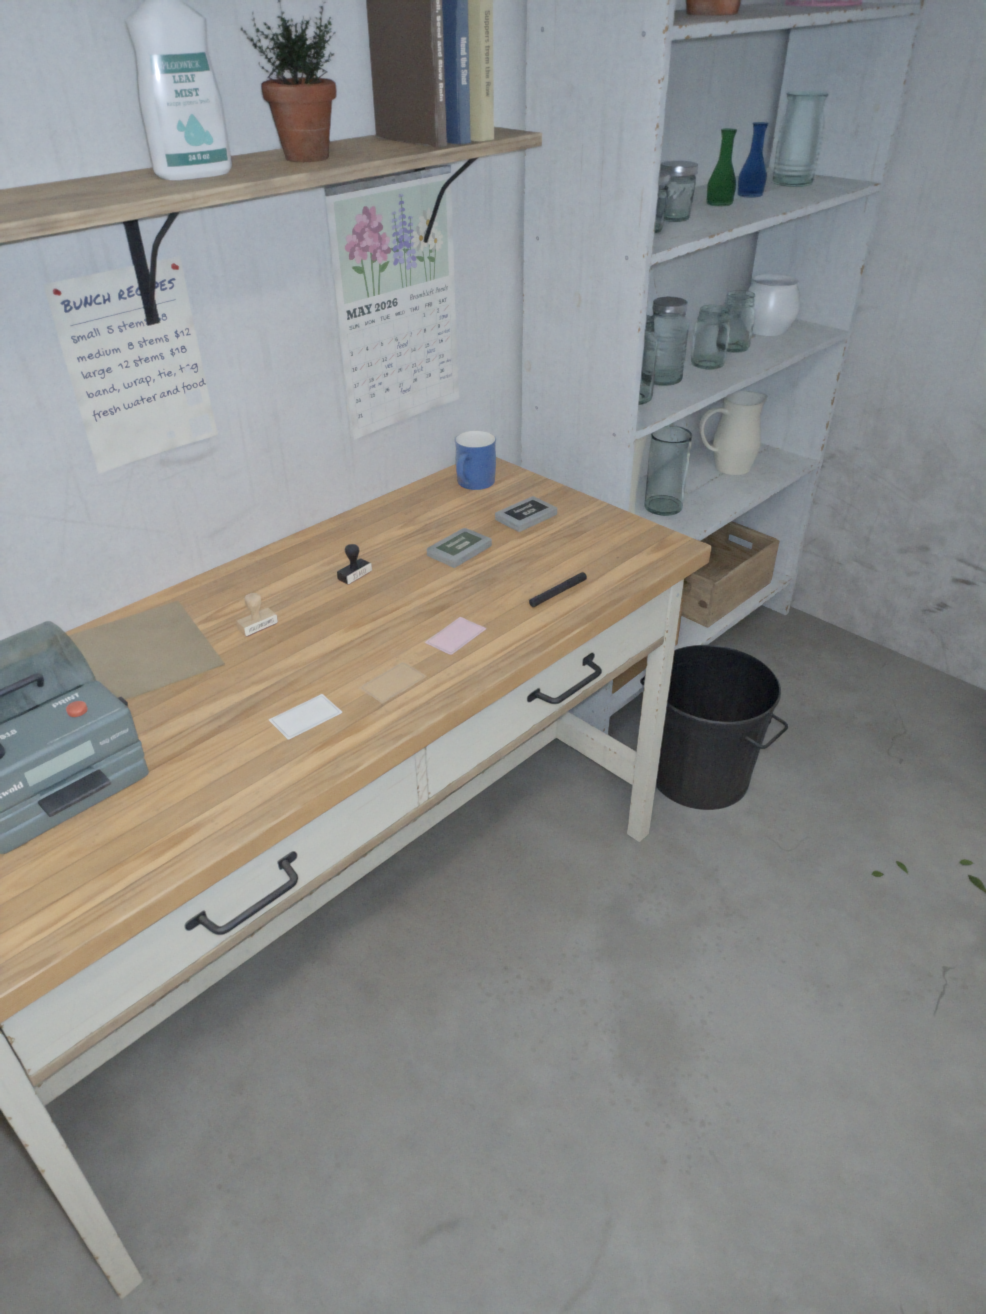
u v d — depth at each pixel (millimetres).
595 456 1974
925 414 2402
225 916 1242
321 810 1239
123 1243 1511
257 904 1215
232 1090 1711
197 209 1391
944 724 2501
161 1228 1527
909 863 2121
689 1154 1612
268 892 1285
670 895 2055
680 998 1852
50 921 1065
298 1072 1737
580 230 1753
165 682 1410
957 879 2084
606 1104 1683
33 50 1164
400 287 1708
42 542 1438
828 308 2401
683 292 2356
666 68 1512
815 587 2865
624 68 1552
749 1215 1534
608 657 1695
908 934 1968
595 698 2328
